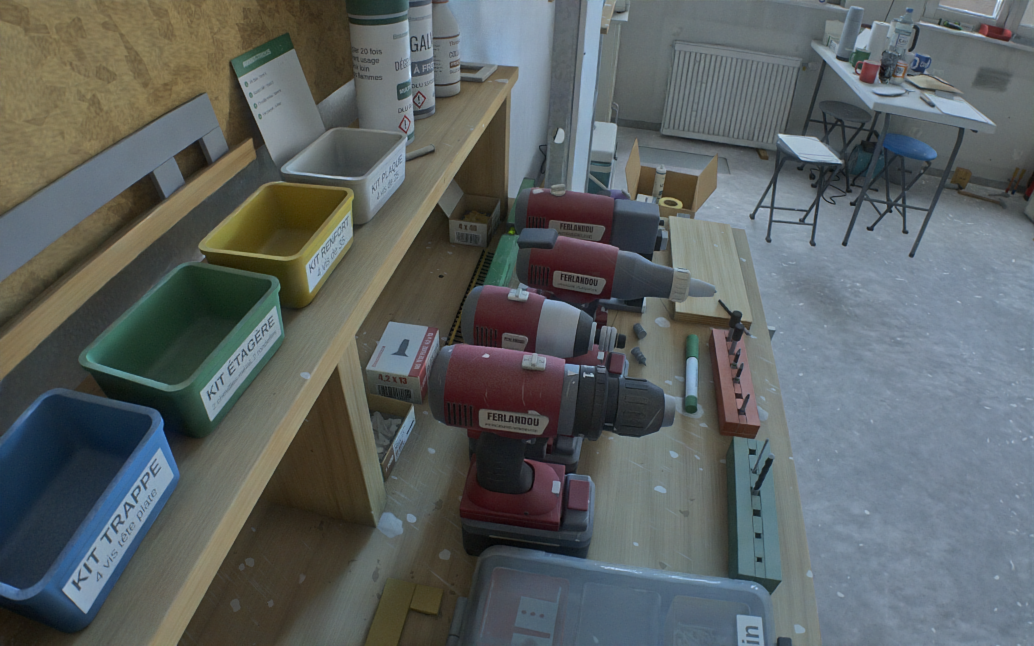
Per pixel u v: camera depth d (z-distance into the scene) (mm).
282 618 524
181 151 448
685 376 799
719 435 718
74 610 233
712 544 600
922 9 2993
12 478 274
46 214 322
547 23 2667
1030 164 3343
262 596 539
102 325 445
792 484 659
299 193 498
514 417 453
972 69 3110
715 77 3458
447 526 613
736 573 544
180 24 416
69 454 313
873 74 2497
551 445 625
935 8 3032
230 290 402
